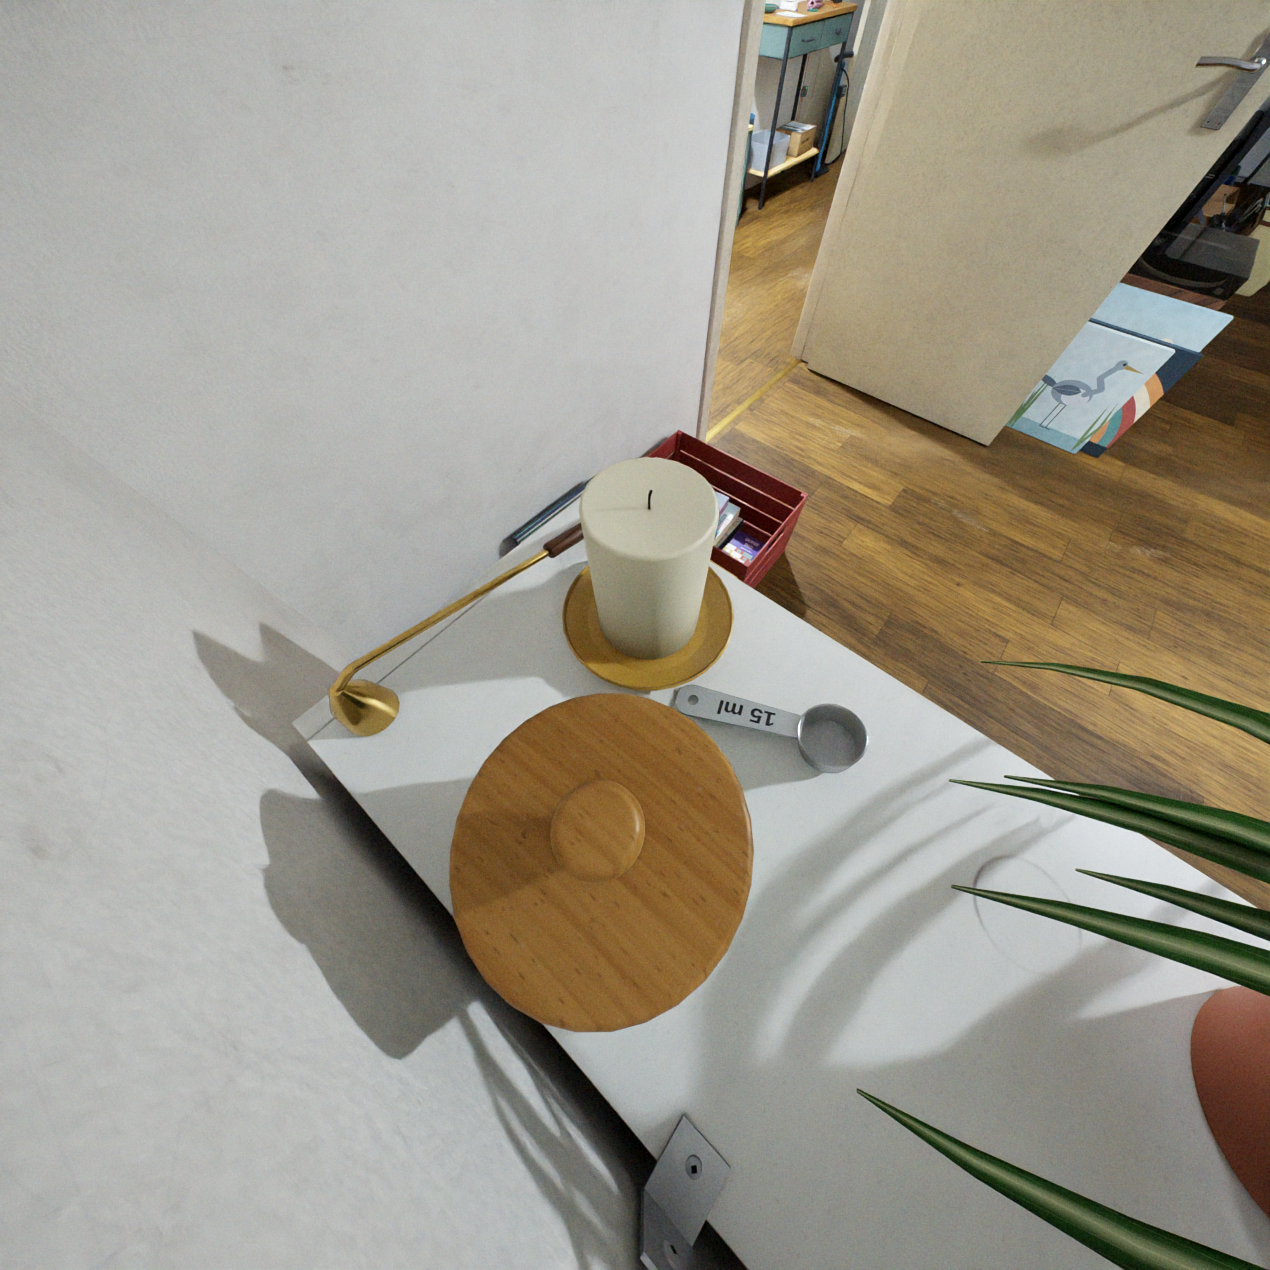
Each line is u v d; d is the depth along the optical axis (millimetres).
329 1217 91
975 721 1280
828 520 1661
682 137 913
